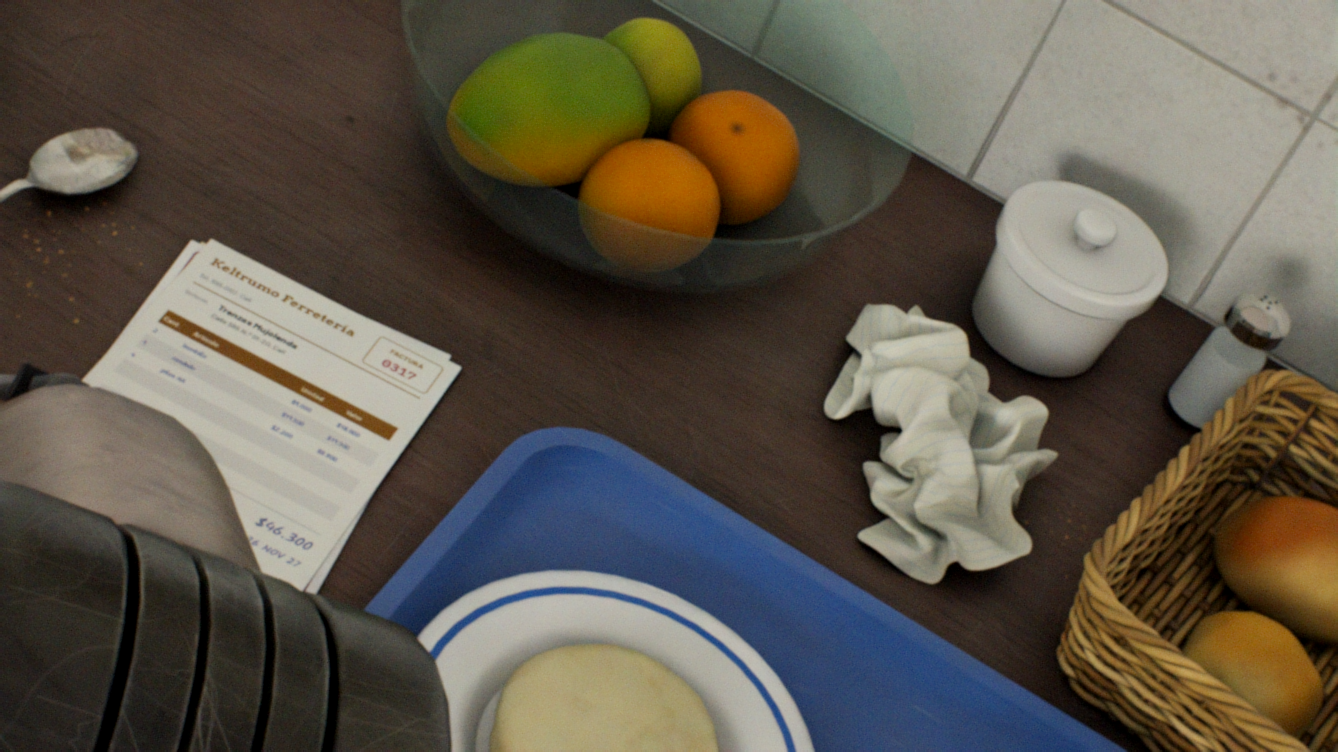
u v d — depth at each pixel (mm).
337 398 1093
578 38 1220
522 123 1177
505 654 1002
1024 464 1148
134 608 378
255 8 1280
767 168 1226
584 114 1190
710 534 1089
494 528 1058
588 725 970
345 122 1238
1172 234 1334
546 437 1089
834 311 1255
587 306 1197
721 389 1185
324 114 1237
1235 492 1245
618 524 1092
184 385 1069
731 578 1087
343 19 1298
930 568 1140
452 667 985
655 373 1178
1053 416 1251
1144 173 1320
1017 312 1247
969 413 1190
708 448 1152
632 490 1095
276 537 1025
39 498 390
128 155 1157
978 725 1070
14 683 356
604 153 1200
